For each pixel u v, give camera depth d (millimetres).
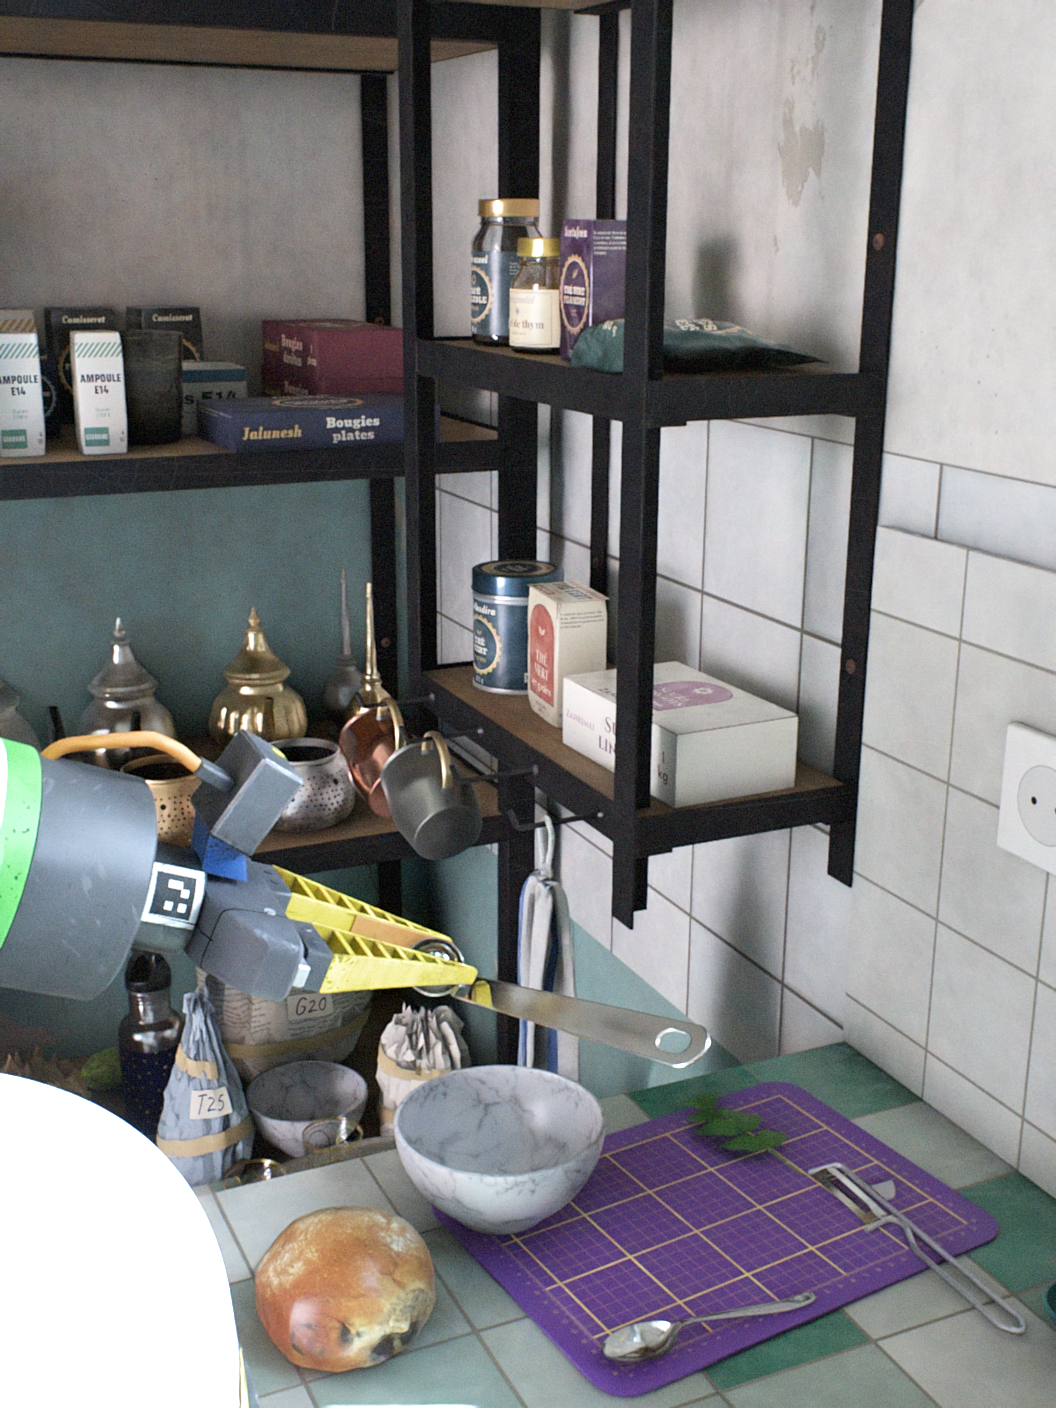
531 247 1277
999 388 1027
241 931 701
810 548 1235
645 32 994
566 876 1709
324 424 1493
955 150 1039
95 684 1702
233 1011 1806
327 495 1904
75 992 690
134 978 1724
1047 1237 1011
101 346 1426
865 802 1187
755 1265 977
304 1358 883
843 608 1196
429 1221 1022
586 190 1494
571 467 1588
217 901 710
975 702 1064
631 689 1110
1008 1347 912
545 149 1560
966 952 1102
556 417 1605
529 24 1447
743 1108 1149
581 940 1693
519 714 1384
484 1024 1977
